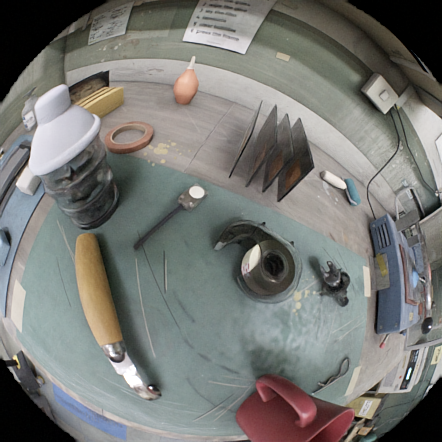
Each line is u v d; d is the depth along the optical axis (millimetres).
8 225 69
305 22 90
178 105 272
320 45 139
